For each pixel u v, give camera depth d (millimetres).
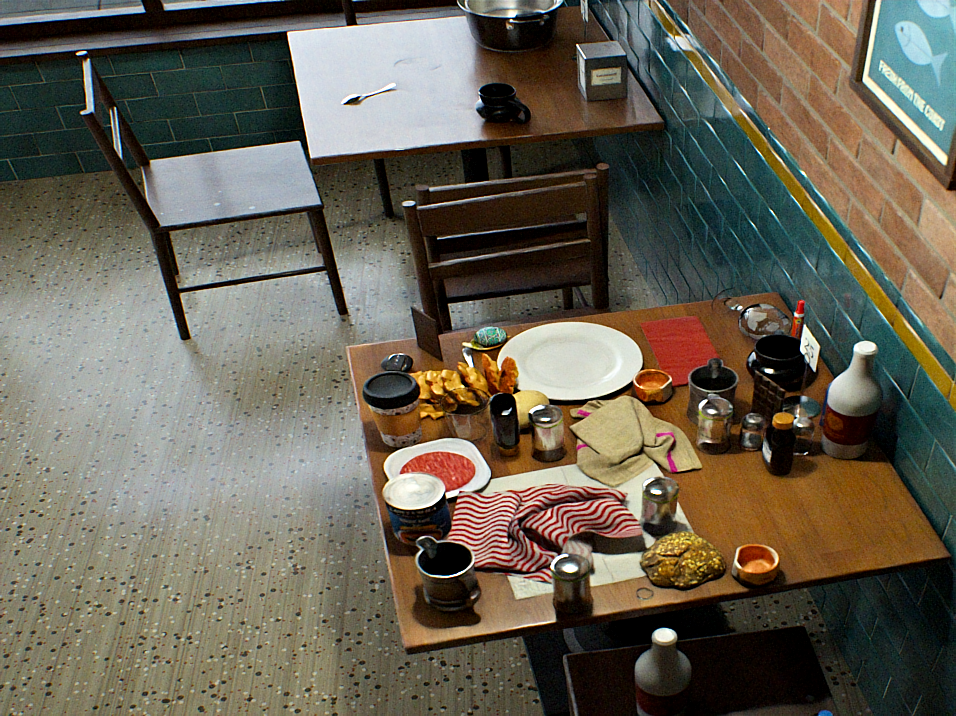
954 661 2013
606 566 1896
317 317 3514
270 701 2512
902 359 1943
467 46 3320
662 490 1867
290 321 3499
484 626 1806
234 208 3180
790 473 2055
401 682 2550
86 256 3750
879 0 1708
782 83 2189
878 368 2048
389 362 2249
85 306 3553
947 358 1787
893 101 1741
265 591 2736
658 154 3152
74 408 3209
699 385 2148
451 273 2660
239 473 3024
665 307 2410
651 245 3473
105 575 2770
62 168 4094
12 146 3987
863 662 2479
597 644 2594
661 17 2831
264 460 3060
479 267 2670
